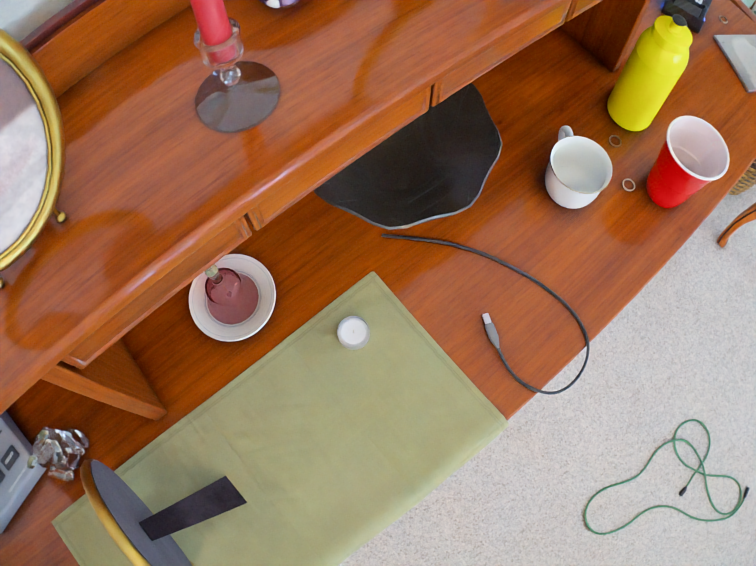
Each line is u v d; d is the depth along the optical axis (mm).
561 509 1325
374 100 435
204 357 686
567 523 1312
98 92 440
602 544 1290
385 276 726
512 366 689
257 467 641
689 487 1335
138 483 626
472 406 671
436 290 721
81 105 435
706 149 703
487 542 1298
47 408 654
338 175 692
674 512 1313
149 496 622
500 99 824
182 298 712
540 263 735
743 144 814
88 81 445
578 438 1389
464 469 1363
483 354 694
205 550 602
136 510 519
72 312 372
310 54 451
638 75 707
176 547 570
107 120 429
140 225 396
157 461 638
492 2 476
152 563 413
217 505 584
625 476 1352
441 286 723
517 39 549
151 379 674
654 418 1405
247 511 622
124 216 399
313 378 679
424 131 744
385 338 698
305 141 421
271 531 615
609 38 803
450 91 543
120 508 457
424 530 1308
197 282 702
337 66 446
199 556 599
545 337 702
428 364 688
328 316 707
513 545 1294
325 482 637
